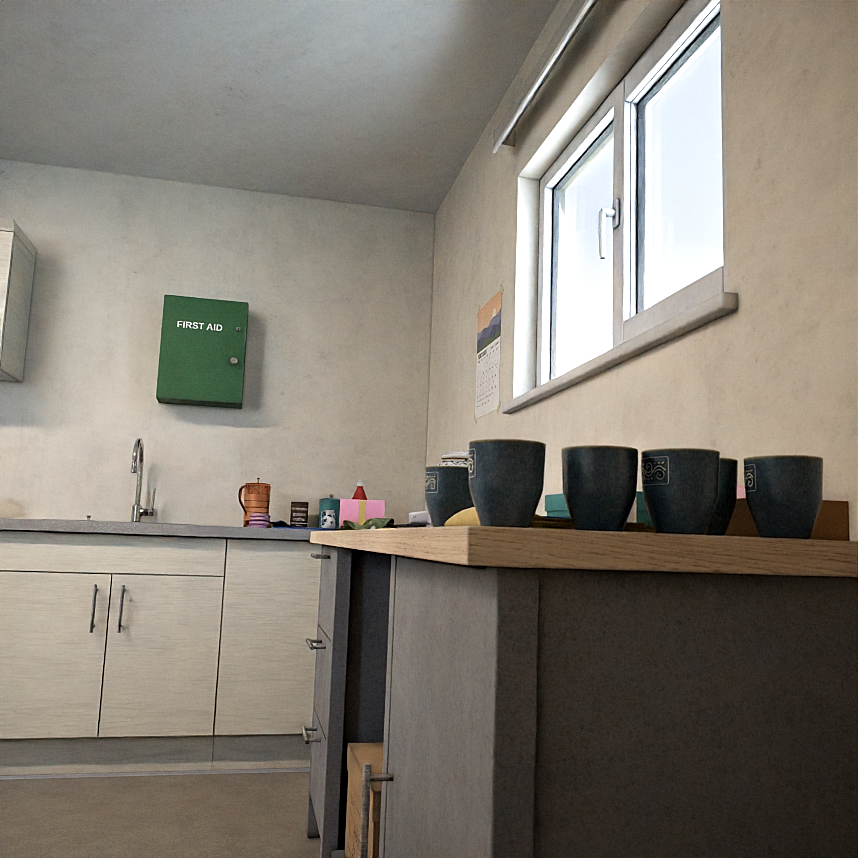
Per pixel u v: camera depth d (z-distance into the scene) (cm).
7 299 320.5
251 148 339.0
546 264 260.7
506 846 69.8
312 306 379.4
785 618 80.5
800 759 79.0
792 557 77.2
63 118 319.7
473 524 91.8
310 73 282.4
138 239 365.3
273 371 371.6
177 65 280.5
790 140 127.3
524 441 77.0
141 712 288.2
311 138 328.6
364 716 207.2
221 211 375.3
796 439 121.2
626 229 198.1
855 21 114.5
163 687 290.8
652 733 75.9
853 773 80.1
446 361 354.2
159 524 293.5
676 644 77.5
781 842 77.5
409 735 105.9
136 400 356.6
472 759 77.0
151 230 367.1
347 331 381.7
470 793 76.9
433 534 83.4
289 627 303.1
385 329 385.9
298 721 299.8
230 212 376.2
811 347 119.2
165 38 265.3
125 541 294.0
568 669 74.8
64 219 359.2
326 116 311.0
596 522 79.2
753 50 138.8
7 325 322.1
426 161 345.0
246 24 256.5
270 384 370.5
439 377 366.0
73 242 358.8
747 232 137.1
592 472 78.9
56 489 344.8
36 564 286.5
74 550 289.8
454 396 335.6
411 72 279.6
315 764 227.6
